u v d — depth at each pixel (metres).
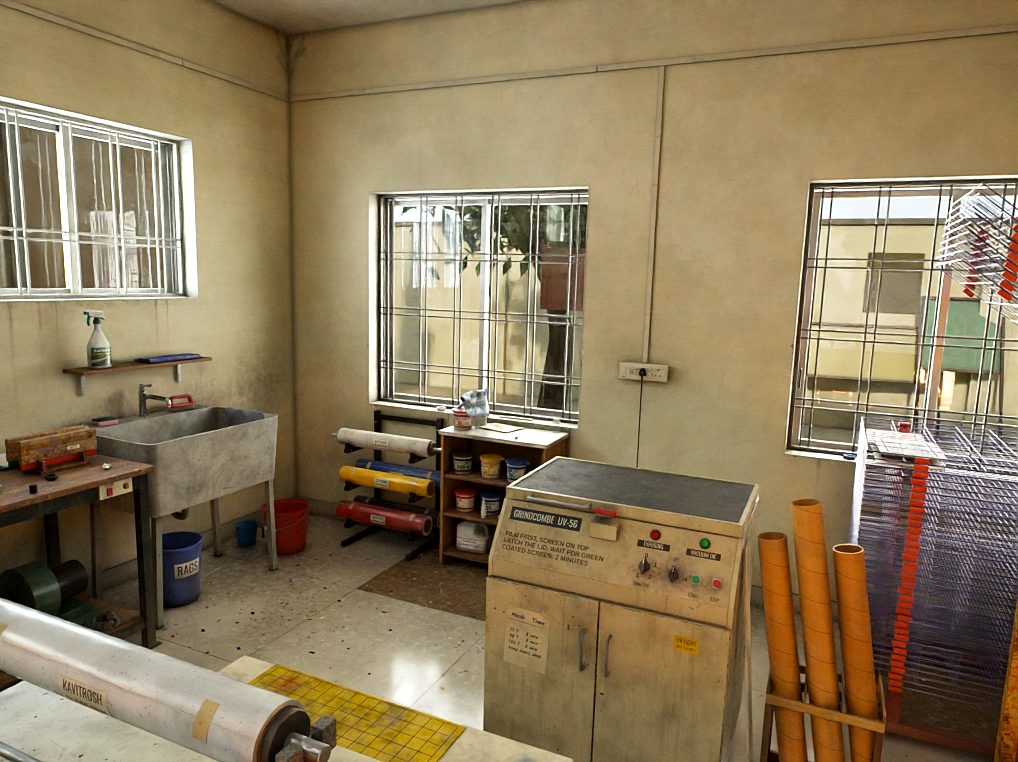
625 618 2.118
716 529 2.101
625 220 3.609
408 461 4.361
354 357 4.432
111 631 2.854
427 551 4.144
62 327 3.227
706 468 3.597
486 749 1.217
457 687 2.786
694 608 2.042
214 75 3.849
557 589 2.226
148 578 2.962
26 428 3.121
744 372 3.459
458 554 3.910
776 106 3.250
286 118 4.384
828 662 2.046
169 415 3.641
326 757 0.858
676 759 2.107
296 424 4.701
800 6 3.158
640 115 3.511
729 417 3.517
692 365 3.560
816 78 3.168
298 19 4.047
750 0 3.239
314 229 4.435
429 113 3.996
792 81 3.209
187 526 3.971
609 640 2.121
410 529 4.030
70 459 2.871
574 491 2.361
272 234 4.364
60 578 2.892
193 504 3.259
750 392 3.460
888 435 2.948
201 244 3.886
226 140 3.978
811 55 3.164
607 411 3.780
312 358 4.573
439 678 2.846
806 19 3.155
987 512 2.952
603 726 2.195
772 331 3.381
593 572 2.174
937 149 3.012
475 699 2.710
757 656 3.083
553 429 3.925
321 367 4.552
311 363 4.582
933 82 2.987
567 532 2.258
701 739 2.066
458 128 3.933
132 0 3.394
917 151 3.043
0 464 2.795
